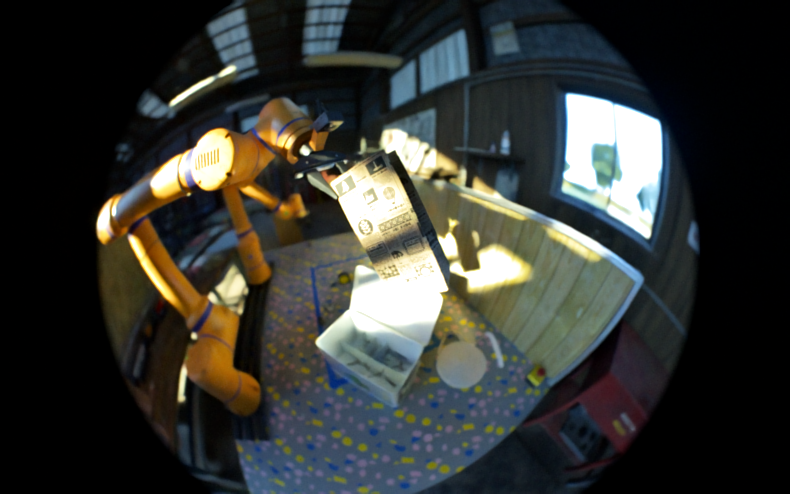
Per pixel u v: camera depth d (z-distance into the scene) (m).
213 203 3.964
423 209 0.337
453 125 1.594
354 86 4.494
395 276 0.349
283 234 1.784
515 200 1.209
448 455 0.325
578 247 0.380
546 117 0.722
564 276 0.441
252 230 1.062
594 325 0.325
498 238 0.691
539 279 0.541
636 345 0.252
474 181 1.606
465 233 0.872
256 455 0.211
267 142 0.276
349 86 4.433
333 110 4.764
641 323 0.298
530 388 0.480
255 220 1.681
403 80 2.352
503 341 0.712
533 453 0.468
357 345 0.659
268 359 0.610
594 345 0.305
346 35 2.176
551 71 0.438
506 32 0.514
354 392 0.546
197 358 0.255
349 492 0.192
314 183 0.295
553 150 0.785
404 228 0.304
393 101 2.915
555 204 0.921
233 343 0.443
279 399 0.463
